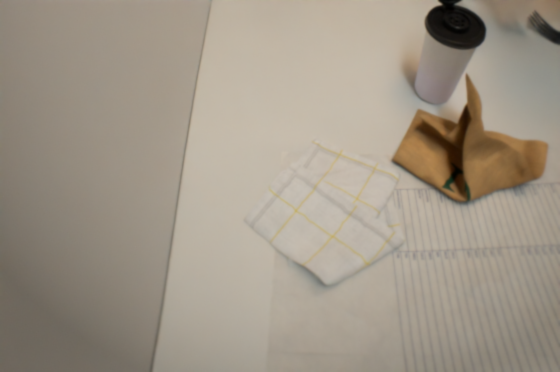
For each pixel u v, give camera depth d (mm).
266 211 342
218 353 259
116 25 242
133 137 259
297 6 599
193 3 477
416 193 366
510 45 536
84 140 190
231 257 316
